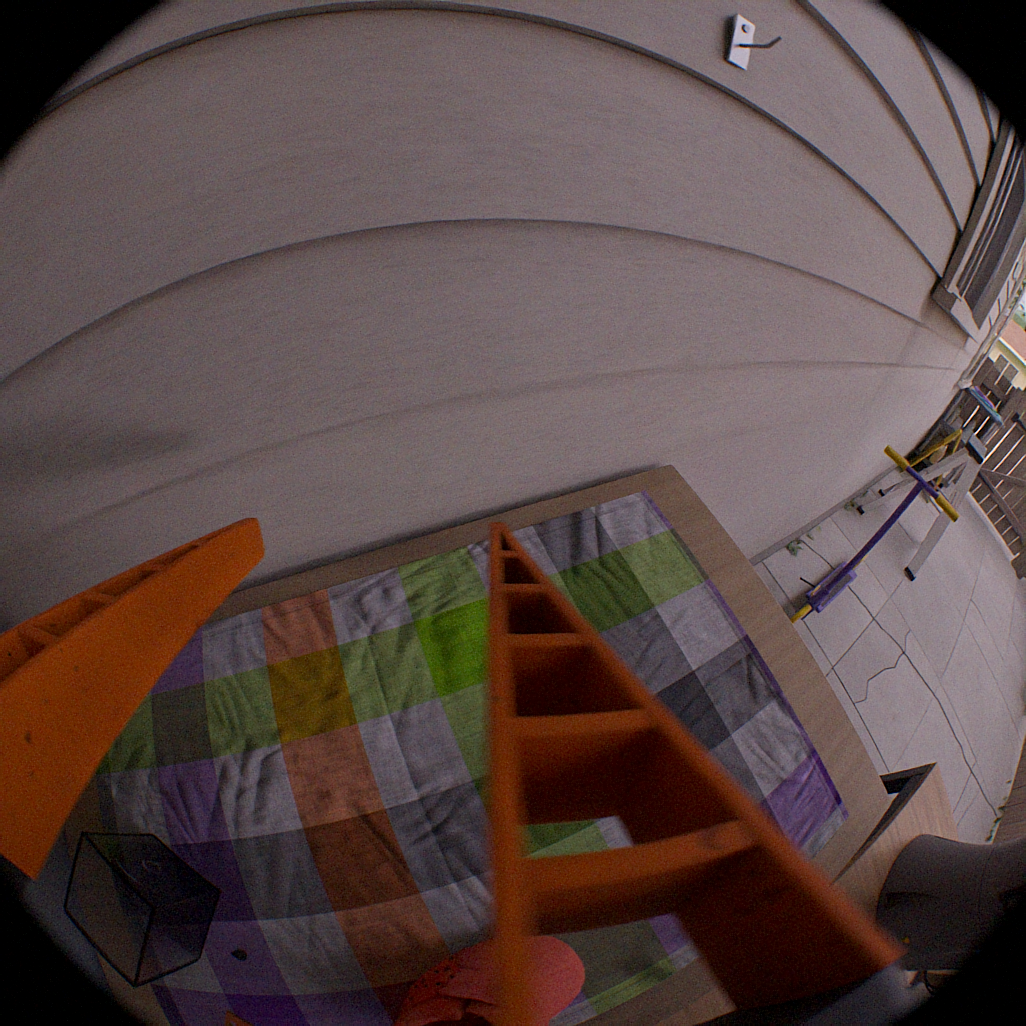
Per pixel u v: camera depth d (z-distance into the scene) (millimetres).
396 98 97
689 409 375
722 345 309
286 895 147
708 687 270
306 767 208
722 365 346
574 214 172
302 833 179
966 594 1434
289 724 224
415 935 147
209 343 148
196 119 63
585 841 198
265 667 247
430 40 78
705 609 313
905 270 313
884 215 227
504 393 272
